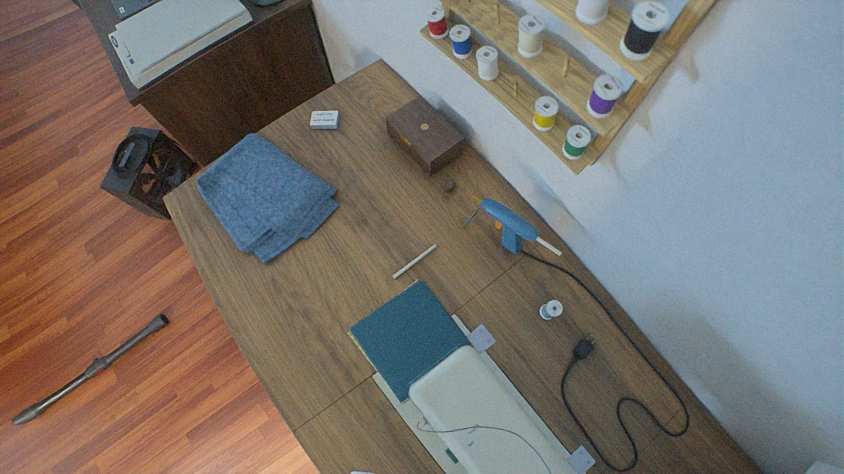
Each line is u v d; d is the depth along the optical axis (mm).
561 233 703
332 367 640
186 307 1423
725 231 375
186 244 724
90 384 1315
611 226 559
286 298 683
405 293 682
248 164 745
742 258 374
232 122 1182
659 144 390
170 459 1223
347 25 918
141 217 1566
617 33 305
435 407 401
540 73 403
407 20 672
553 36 422
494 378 413
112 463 1216
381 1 700
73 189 1632
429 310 671
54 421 1268
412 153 753
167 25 887
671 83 331
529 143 613
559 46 425
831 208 272
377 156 781
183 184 772
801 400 410
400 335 657
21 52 1987
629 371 623
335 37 1048
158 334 1385
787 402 431
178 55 871
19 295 1448
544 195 674
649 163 420
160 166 1449
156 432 1255
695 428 583
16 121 1798
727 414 554
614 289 655
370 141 794
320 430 604
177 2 920
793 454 478
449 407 401
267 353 649
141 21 899
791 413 436
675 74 321
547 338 649
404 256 706
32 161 1700
